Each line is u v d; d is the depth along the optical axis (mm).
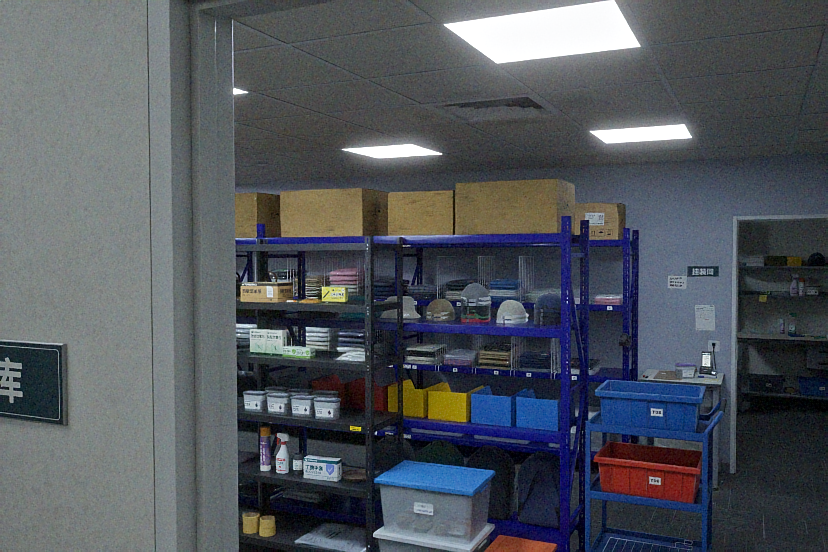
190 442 799
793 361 8742
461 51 2834
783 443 7002
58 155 838
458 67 3072
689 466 4142
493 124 4431
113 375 813
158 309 782
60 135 836
